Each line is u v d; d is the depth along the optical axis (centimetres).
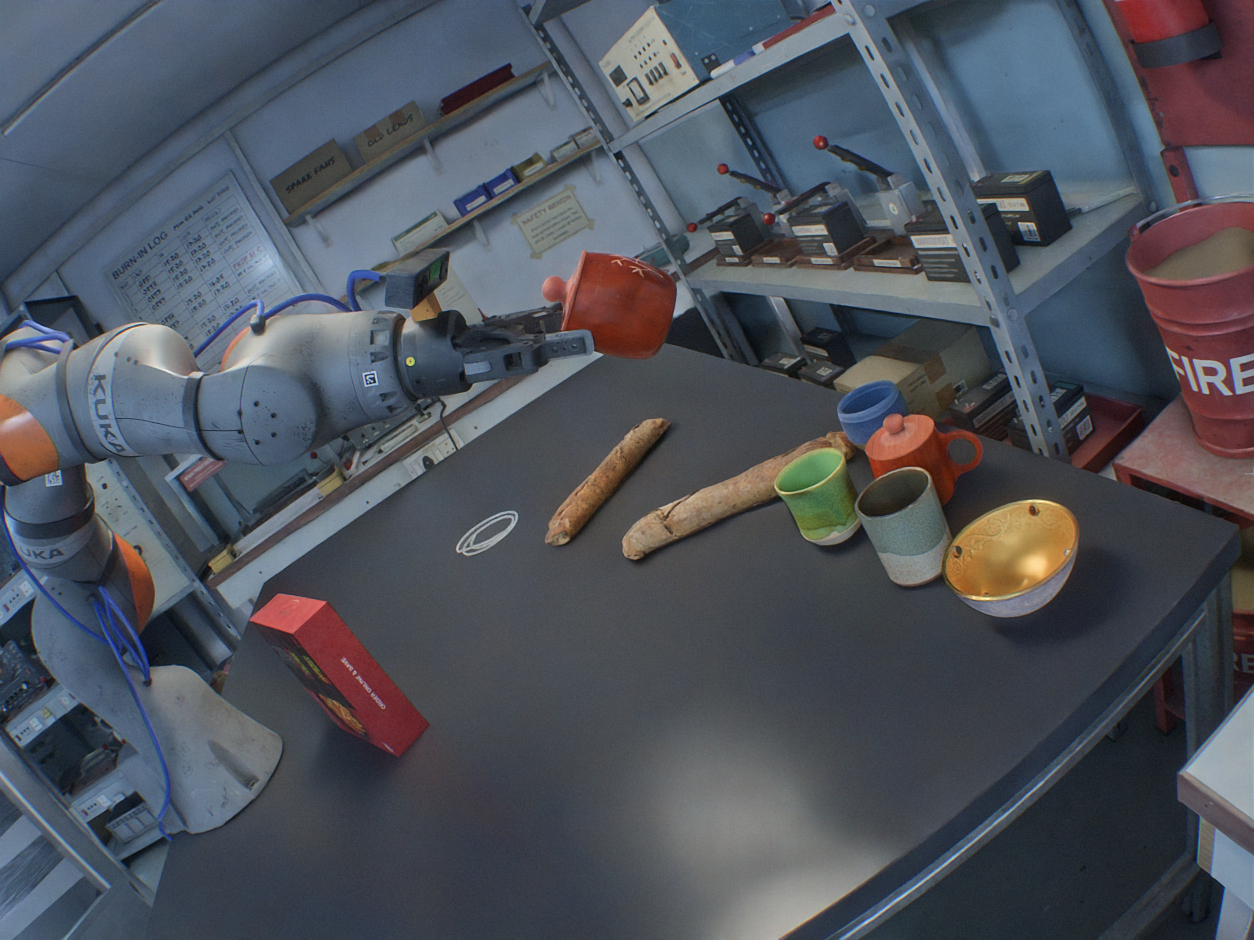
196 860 94.8
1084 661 52.7
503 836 72.2
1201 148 80.4
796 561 88.6
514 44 286.6
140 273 270.8
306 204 262.0
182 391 64.4
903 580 73.3
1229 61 65.4
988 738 52.6
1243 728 34.7
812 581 83.6
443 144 290.3
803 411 122.7
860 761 58.3
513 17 283.6
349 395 68.1
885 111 148.7
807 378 191.5
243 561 235.0
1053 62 97.7
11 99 143.0
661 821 64.0
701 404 150.1
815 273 148.2
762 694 72.2
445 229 276.1
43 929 136.9
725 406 142.5
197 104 251.9
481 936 60.6
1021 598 55.8
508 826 73.3
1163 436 90.7
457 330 69.6
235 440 65.1
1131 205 94.2
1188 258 79.7
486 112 291.0
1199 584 51.5
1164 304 74.6
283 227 281.4
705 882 55.4
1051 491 72.4
